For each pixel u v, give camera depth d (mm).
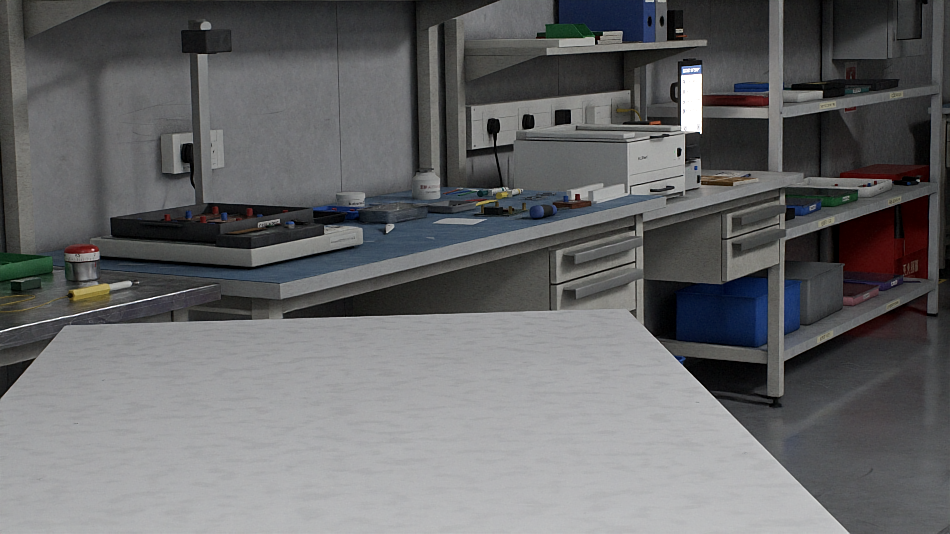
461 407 1479
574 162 4633
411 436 1380
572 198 4313
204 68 3666
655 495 1199
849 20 7387
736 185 5167
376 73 4551
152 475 1275
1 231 3464
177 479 1263
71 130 3614
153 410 1488
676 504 1176
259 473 1275
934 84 7112
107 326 1903
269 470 1283
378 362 1678
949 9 8738
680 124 5435
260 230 3326
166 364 1686
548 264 4070
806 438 5214
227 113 4042
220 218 3587
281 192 4234
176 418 1457
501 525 1135
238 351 1746
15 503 1207
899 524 4328
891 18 7296
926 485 4678
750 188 5175
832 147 7545
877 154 8069
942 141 8228
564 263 4094
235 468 1291
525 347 1741
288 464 1300
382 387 1564
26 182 3439
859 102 6277
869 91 6616
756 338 5835
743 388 5920
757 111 5645
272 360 1697
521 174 4720
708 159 6417
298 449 1344
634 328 1835
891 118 8214
